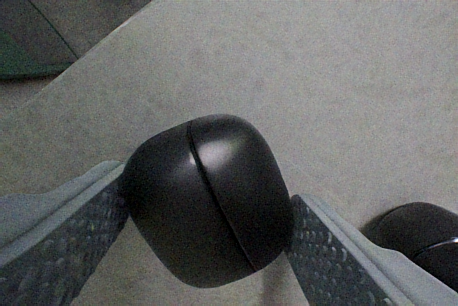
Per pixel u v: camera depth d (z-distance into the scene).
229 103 0.096
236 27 0.087
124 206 0.089
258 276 0.128
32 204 0.050
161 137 0.078
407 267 0.055
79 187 0.063
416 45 0.090
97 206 0.064
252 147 0.075
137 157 0.075
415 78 0.095
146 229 0.075
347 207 0.115
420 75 0.094
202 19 0.086
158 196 0.070
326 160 0.106
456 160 0.108
